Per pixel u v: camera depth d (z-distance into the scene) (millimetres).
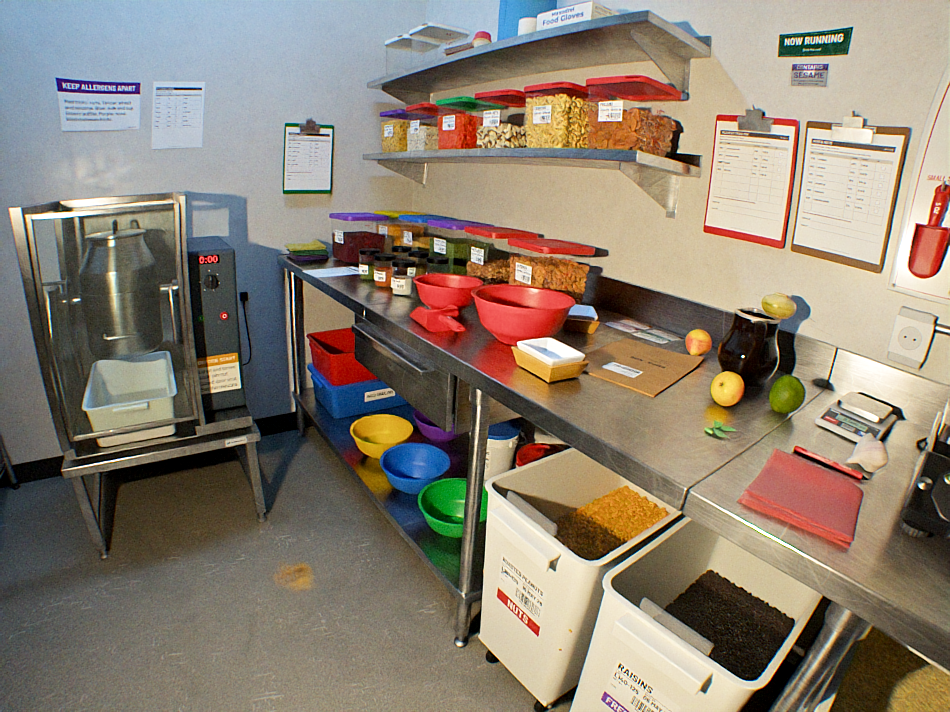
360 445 1759
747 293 1152
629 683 751
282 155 1976
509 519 964
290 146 1961
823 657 476
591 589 861
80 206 1433
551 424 798
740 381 829
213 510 1744
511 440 1691
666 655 644
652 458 669
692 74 1148
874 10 768
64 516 1513
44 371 1112
